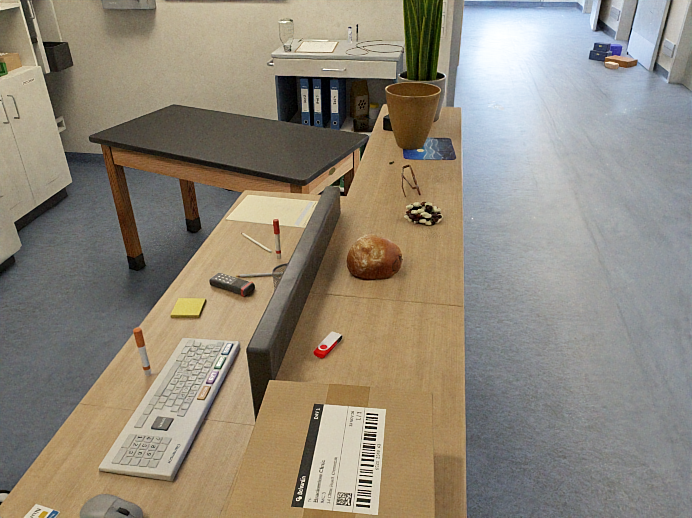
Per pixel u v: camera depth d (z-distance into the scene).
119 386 1.309
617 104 5.761
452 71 3.690
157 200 3.931
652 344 2.573
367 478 0.554
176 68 3.989
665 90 6.189
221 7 3.731
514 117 5.433
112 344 2.613
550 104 5.786
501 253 3.272
